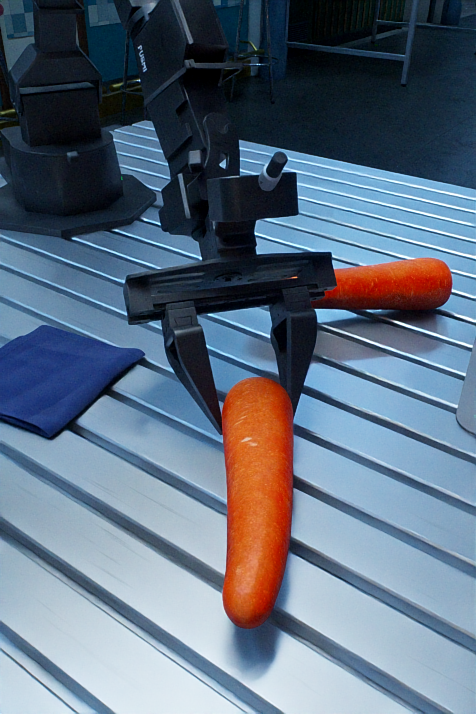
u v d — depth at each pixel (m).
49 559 0.378
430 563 0.371
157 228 0.768
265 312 0.607
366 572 0.365
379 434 0.464
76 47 0.720
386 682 0.318
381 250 0.727
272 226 0.778
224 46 0.464
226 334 0.574
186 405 0.489
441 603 0.349
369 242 0.743
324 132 3.888
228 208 0.365
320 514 0.401
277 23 4.958
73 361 0.528
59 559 0.371
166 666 0.318
